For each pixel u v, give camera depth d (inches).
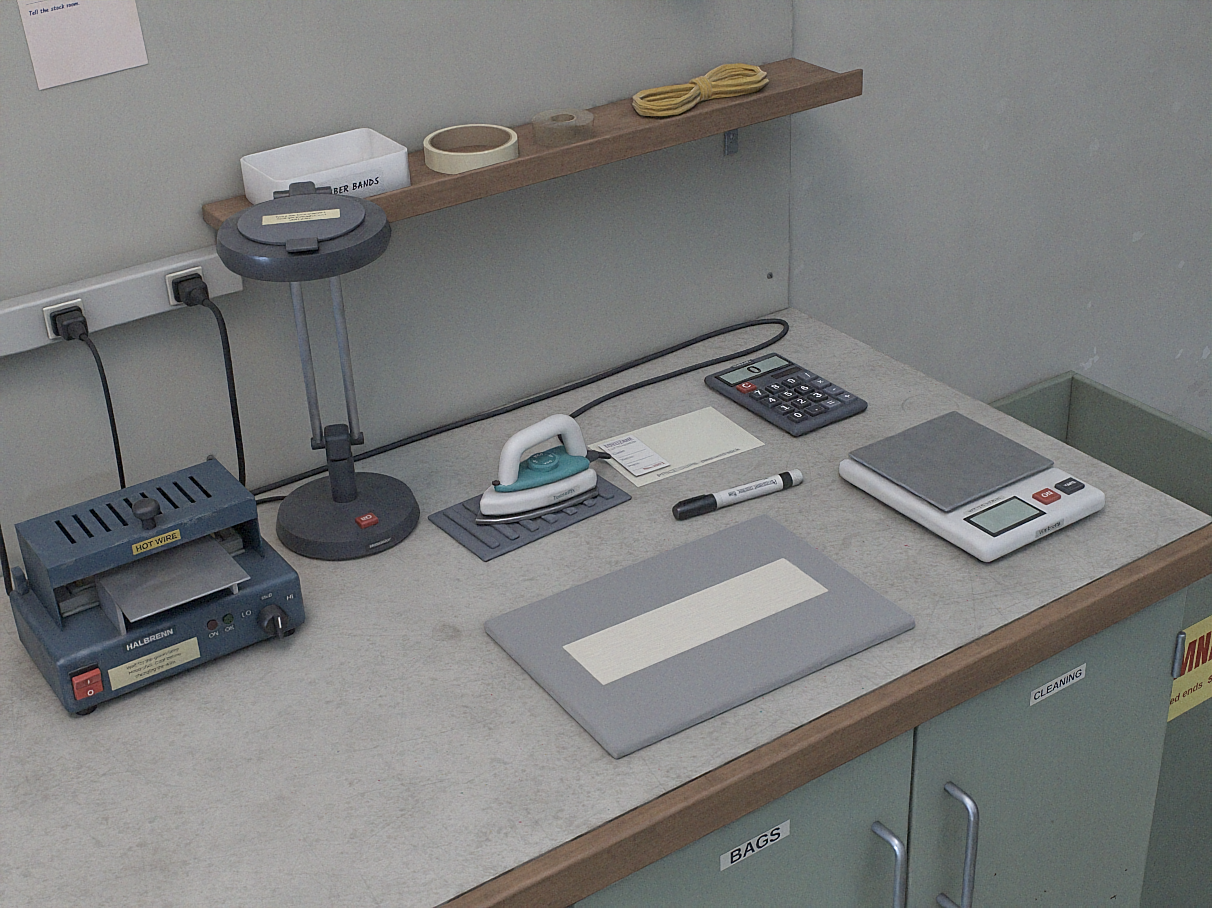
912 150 79.88
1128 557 59.08
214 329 61.93
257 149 60.16
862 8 74.68
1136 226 91.97
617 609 56.74
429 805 49.23
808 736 51.27
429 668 55.07
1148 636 61.64
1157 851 82.98
